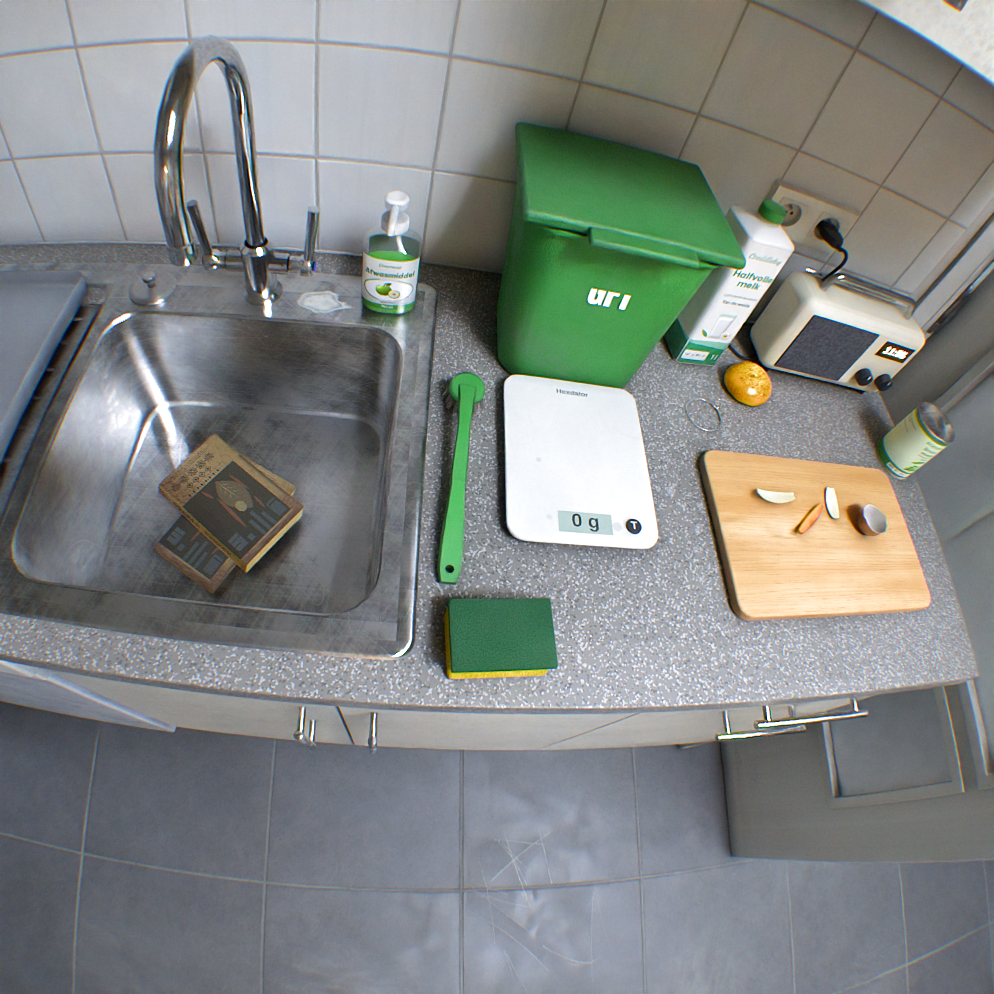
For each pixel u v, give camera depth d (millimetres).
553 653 494
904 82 495
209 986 914
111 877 979
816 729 1071
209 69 508
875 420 826
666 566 609
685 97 558
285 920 1030
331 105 567
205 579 651
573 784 1313
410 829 1192
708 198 557
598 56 522
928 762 1497
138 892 980
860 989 1106
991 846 606
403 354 681
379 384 768
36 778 1036
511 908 1138
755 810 1217
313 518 738
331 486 767
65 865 960
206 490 692
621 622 566
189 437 758
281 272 652
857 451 776
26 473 505
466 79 549
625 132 604
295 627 497
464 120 594
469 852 1189
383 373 748
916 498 758
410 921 1085
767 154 613
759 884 1244
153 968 901
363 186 668
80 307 634
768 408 774
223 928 989
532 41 510
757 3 450
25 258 655
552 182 501
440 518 584
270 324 679
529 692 513
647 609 578
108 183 614
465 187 676
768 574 611
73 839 995
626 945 1127
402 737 964
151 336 675
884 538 679
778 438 748
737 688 552
